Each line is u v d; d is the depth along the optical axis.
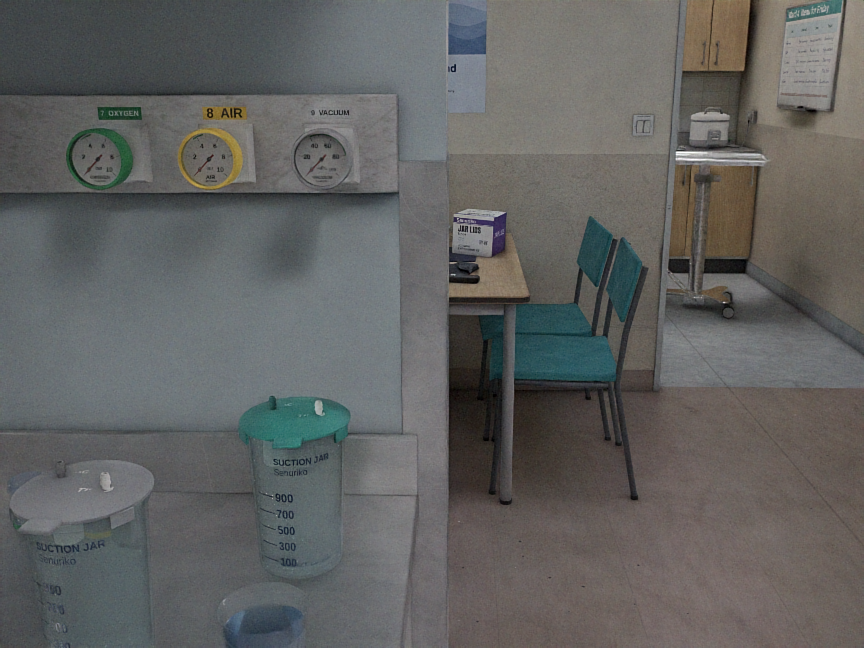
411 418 1.081
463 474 3.143
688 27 6.116
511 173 3.735
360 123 0.970
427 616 1.157
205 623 0.840
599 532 2.738
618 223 3.777
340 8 0.955
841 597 2.392
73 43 0.975
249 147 0.972
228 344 1.065
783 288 5.606
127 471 0.771
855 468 3.181
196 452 1.091
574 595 2.405
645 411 3.732
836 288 4.819
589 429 3.543
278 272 1.038
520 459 3.266
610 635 2.232
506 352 2.775
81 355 1.076
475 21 3.572
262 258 1.034
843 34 4.751
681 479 3.098
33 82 0.988
